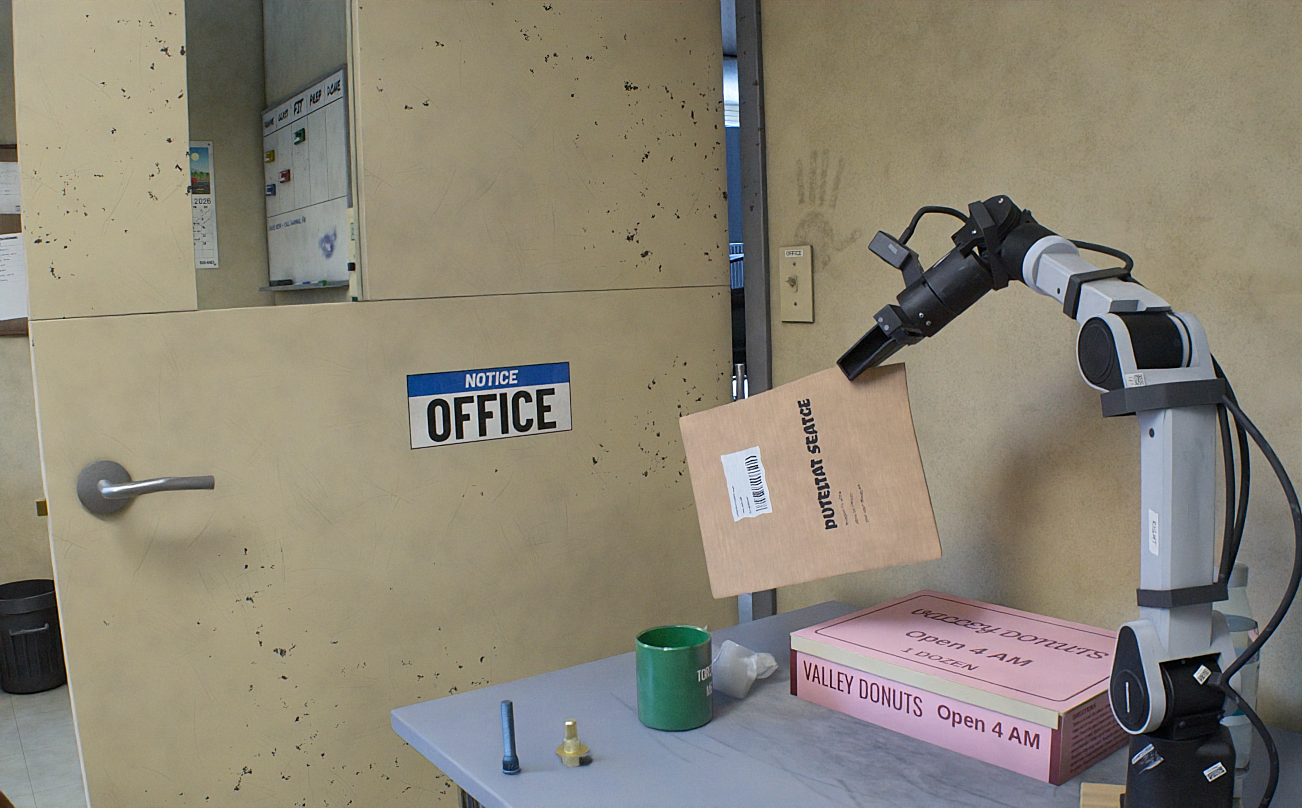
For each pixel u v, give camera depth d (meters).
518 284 1.561
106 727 1.283
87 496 1.249
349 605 1.455
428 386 1.496
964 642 1.217
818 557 1.237
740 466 1.280
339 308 1.416
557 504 1.625
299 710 1.425
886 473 1.194
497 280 1.542
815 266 1.650
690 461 1.317
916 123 1.458
